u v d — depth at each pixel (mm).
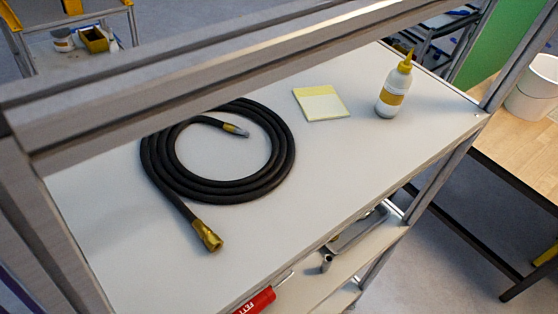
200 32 257
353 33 333
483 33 1701
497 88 943
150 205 679
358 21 311
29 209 218
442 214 2197
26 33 1962
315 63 310
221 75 249
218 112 860
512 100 2033
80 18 2083
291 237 668
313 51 302
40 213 226
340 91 964
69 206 659
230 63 247
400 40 2827
